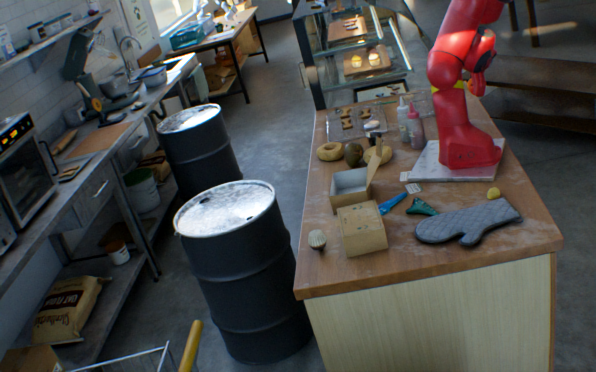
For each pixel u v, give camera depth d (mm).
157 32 6108
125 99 4041
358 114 2606
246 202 2533
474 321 1563
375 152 1889
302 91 6321
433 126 2280
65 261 3524
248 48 8771
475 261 1469
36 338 2777
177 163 3818
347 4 2667
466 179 1817
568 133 3857
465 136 1850
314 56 2710
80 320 2823
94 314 2941
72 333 2751
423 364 1651
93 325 2848
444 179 1855
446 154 1893
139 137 3573
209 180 3864
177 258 3739
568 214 3011
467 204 1699
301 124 5381
